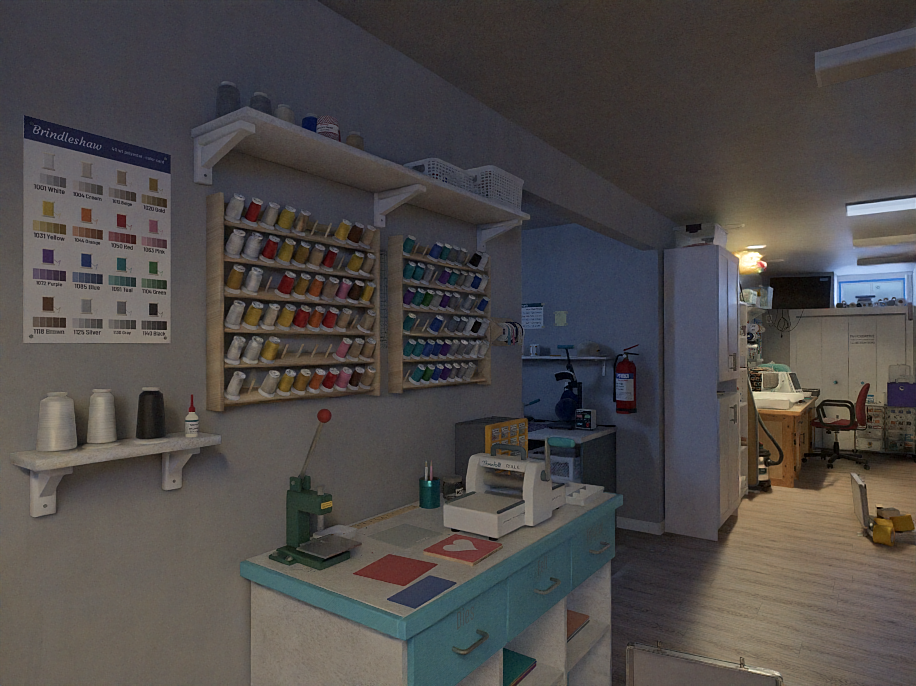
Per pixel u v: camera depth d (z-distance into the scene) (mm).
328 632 1290
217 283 1356
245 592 1467
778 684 1725
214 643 1397
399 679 1166
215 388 1360
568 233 4708
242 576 1433
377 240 1783
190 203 1355
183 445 1209
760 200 3963
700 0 1672
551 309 4796
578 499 1927
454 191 1836
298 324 1542
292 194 1593
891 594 3232
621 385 4269
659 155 3026
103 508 1198
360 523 1735
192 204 1359
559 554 1697
